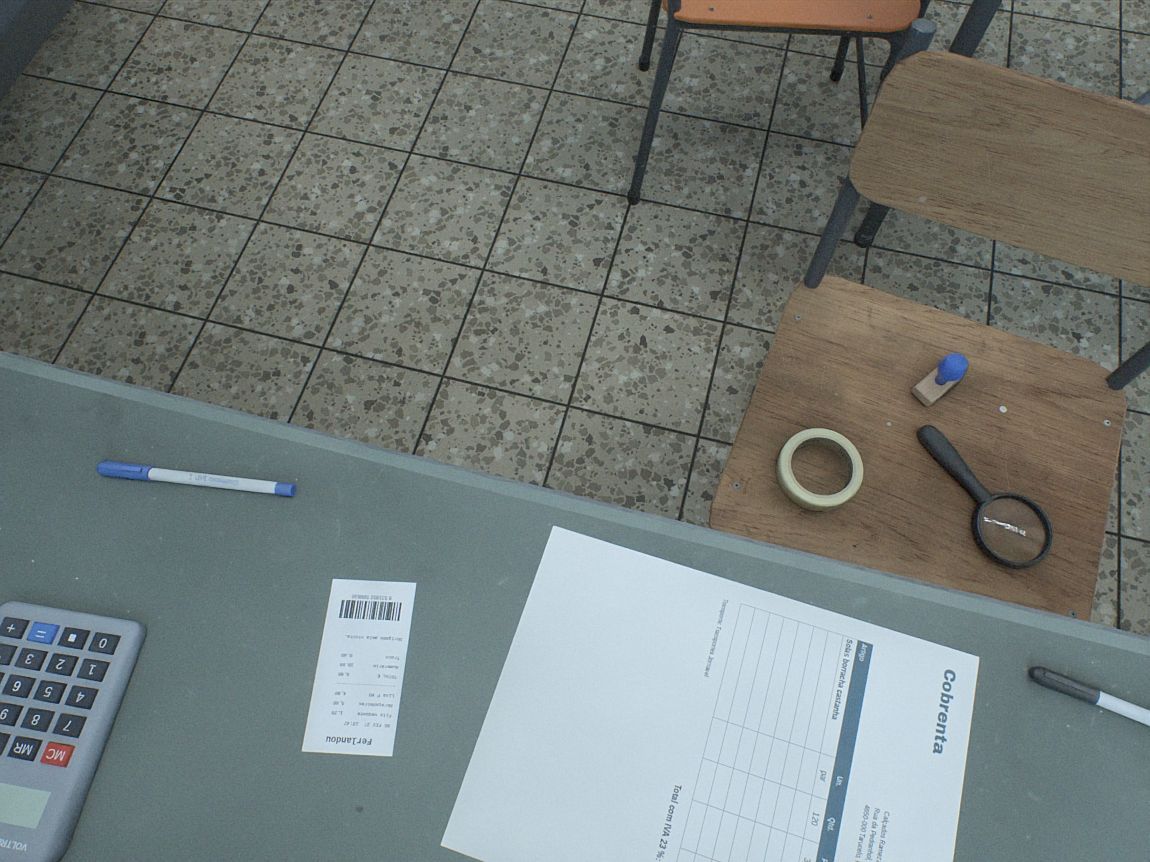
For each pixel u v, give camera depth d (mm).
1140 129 609
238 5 1772
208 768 458
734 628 484
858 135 1593
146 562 508
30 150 1615
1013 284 1446
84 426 547
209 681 477
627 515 514
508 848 438
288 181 1571
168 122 1638
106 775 457
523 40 1714
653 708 466
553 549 506
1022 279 1450
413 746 461
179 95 1668
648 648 480
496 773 454
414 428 1354
